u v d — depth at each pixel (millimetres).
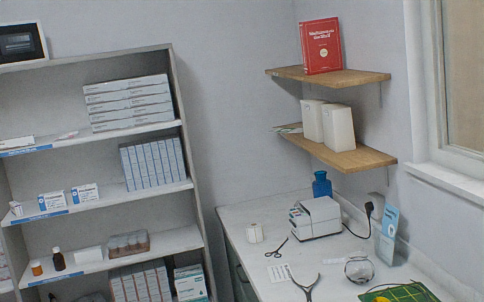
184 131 2189
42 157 2330
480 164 1371
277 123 2585
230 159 2566
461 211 1407
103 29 2299
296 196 2578
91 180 2403
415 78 1554
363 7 1746
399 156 1700
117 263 2243
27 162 2319
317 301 1593
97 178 2408
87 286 2505
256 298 1905
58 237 2422
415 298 1526
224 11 2408
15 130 2279
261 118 2560
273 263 1889
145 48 2076
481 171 1373
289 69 2300
